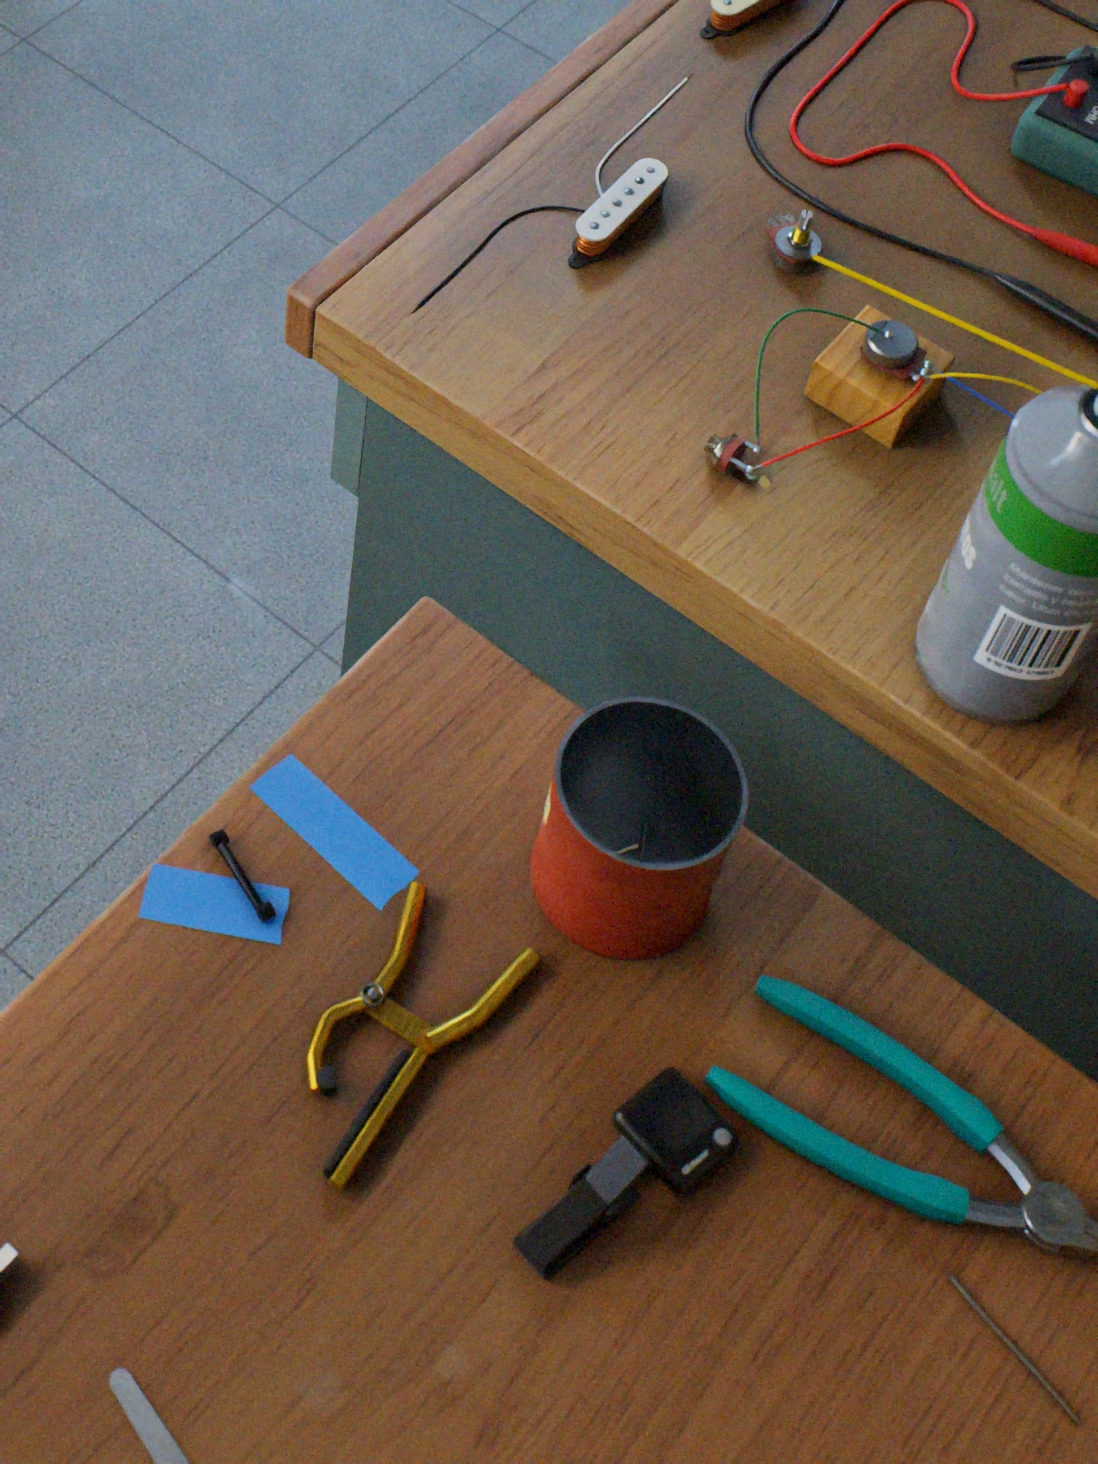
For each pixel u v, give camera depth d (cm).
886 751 92.0
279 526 204.7
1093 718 89.0
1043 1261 76.1
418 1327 74.4
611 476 97.3
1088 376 101.7
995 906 94.4
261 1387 73.1
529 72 248.7
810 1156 77.8
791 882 86.1
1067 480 78.3
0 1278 74.8
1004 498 81.0
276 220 232.1
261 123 242.4
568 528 99.4
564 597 104.9
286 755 89.7
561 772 83.9
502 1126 79.3
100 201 233.7
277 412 214.2
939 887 96.6
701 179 110.4
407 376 101.7
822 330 103.5
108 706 191.2
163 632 196.5
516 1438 72.0
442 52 250.9
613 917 81.5
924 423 99.6
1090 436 78.1
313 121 242.7
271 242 229.9
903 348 97.4
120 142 240.0
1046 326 103.8
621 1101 80.0
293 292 104.9
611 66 116.1
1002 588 83.0
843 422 99.6
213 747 188.5
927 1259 76.1
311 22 254.2
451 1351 73.9
